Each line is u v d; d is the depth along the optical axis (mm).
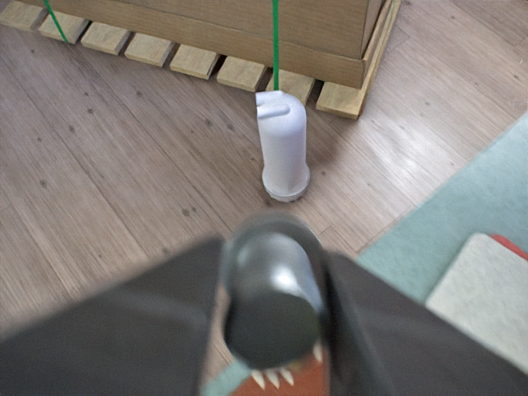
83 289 1050
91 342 56
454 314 276
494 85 1239
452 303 279
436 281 289
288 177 1004
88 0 1119
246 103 1244
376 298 83
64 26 1190
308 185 1137
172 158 1182
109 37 1169
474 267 287
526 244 297
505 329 271
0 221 1127
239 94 1257
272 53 1062
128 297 69
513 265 287
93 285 1053
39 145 1213
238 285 84
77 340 56
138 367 53
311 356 82
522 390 60
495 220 304
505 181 316
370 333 69
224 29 1044
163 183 1154
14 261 1084
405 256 297
